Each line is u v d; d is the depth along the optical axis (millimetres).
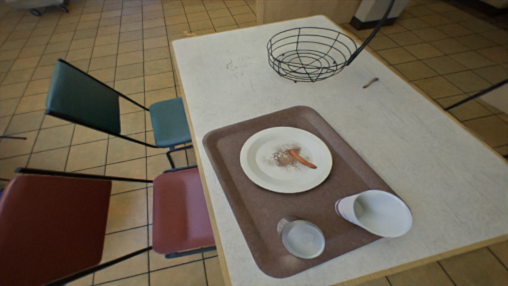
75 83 603
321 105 524
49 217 403
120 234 1022
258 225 364
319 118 474
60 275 385
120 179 615
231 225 369
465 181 392
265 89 570
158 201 688
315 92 552
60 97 525
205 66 645
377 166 420
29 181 394
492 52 1681
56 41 2172
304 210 375
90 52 2011
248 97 555
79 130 1434
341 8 1897
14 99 1664
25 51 2088
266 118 486
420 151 434
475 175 398
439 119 479
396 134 462
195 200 685
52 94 508
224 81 599
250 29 761
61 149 1347
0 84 1793
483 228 345
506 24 1902
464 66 1603
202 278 899
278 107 528
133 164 1251
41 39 2214
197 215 656
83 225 460
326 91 552
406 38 1859
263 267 313
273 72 610
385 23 1962
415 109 500
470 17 2006
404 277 863
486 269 864
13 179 374
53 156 1318
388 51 1763
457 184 390
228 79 603
